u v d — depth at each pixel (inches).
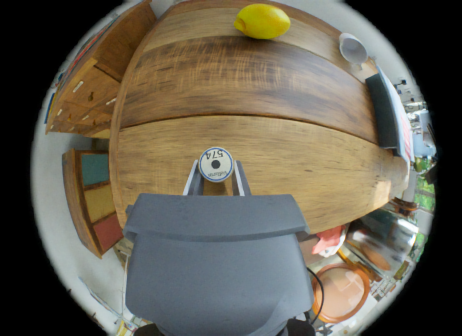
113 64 3.96
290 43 4.66
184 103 5.09
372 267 9.19
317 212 6.12
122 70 5.50
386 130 4.50
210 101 5.15
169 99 5.01
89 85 3.65
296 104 5.31
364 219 17.95
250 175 5.65
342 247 43.87
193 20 3.92
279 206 2.34
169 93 4.96
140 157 5.29
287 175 5.73
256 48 4.74
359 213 6.51
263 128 5.41
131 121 5.00
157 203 2.07
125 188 5.44
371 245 12.22
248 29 3.45
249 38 4.58
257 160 5.58
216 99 5.15
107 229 24.41
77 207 13.56
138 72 4.51
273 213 2.20
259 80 5.09
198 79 4.95
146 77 4.66
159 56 4.46
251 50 4.76
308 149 5.62
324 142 5.61
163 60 4.56
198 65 4.81
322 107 5.36
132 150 5.21
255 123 5.37
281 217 2.13
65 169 11.80
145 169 5.38
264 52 4.80
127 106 4.83
